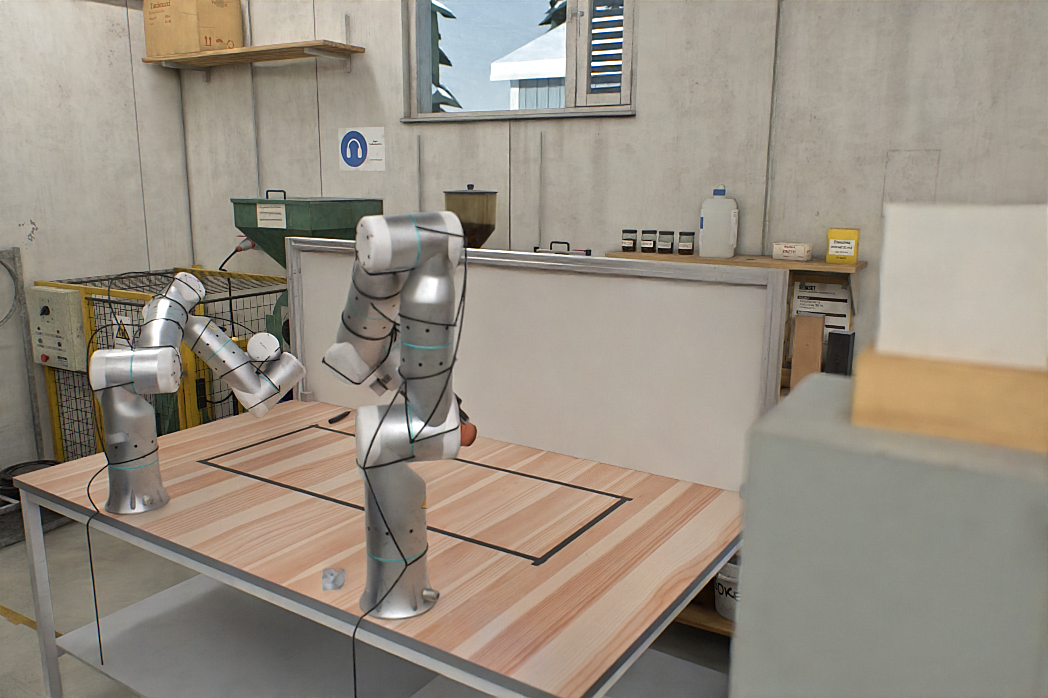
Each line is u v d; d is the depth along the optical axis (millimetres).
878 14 2859
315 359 3227
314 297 3170
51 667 2539
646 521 2145
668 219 3372
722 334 2294
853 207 3008
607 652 1551
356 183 4169
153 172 4607
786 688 588
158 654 2493
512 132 3666
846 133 2977
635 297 2422
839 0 2913
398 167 4018
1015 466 503
